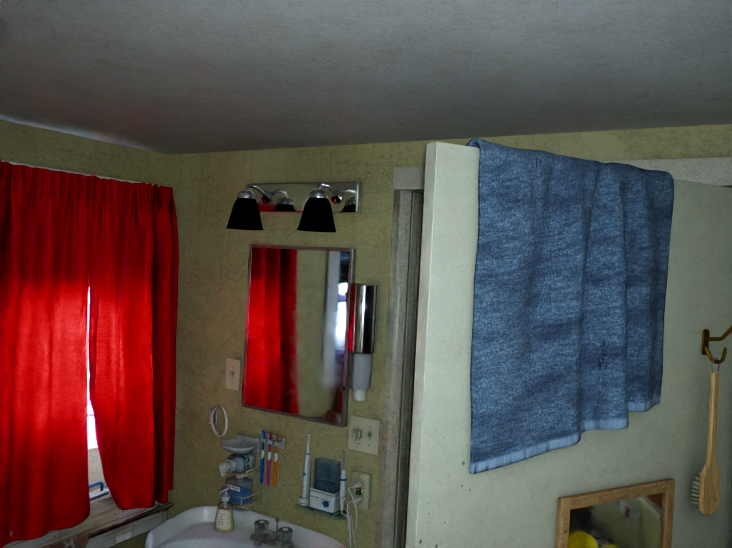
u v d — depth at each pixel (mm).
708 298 1507
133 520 2331
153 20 1076
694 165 1613
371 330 2033
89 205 2219
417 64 1241
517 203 1196
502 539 1243
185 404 2530
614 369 1290
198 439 2492
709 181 1596
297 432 2252
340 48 1170
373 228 2106
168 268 2449
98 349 2251
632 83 1293
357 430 2111
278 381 2265
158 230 2448
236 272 2404
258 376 2311
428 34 1075
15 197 1980
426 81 1355
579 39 1062
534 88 1366
